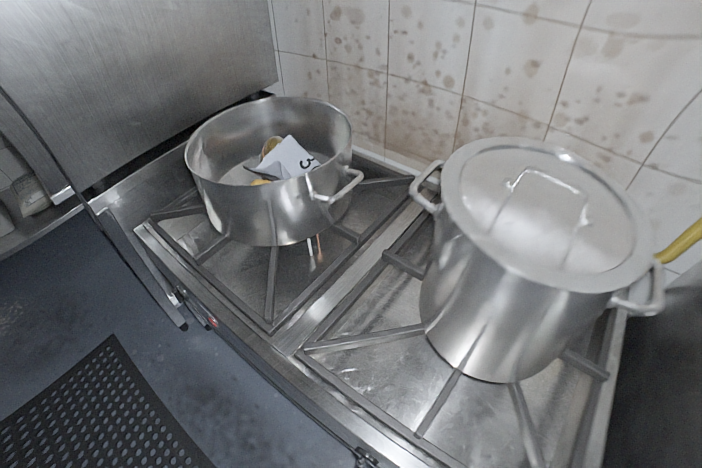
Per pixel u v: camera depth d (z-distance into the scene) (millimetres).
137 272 923
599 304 317
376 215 964
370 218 956
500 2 526
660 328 549
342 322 718
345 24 773
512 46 564
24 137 558
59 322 1217
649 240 329
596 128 545
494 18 552
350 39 793
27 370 1070
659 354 515
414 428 569
